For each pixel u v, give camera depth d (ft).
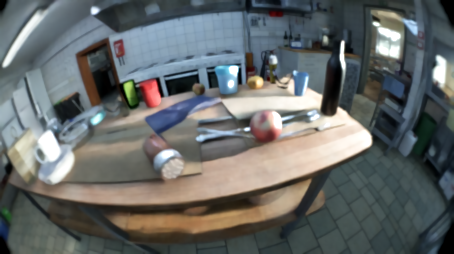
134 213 2.201
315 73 7.682
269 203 2.266
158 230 1.961
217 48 8.064
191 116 1.872
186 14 6.764
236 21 7.369
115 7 4.807
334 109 1.478
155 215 2.200
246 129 1.516
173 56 7.885
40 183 0.892
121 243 2.592
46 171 0.988
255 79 2.327
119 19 5.569
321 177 1.396
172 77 6.425
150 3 5.417
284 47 7.755
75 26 5.166
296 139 1.338
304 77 1.866
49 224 2.151
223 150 1.332
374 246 1.571
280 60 8.935
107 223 1.467
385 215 2.070
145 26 6.648
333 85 1.350
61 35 5.000
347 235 2.210
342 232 2.334
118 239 1.708
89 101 8.135
